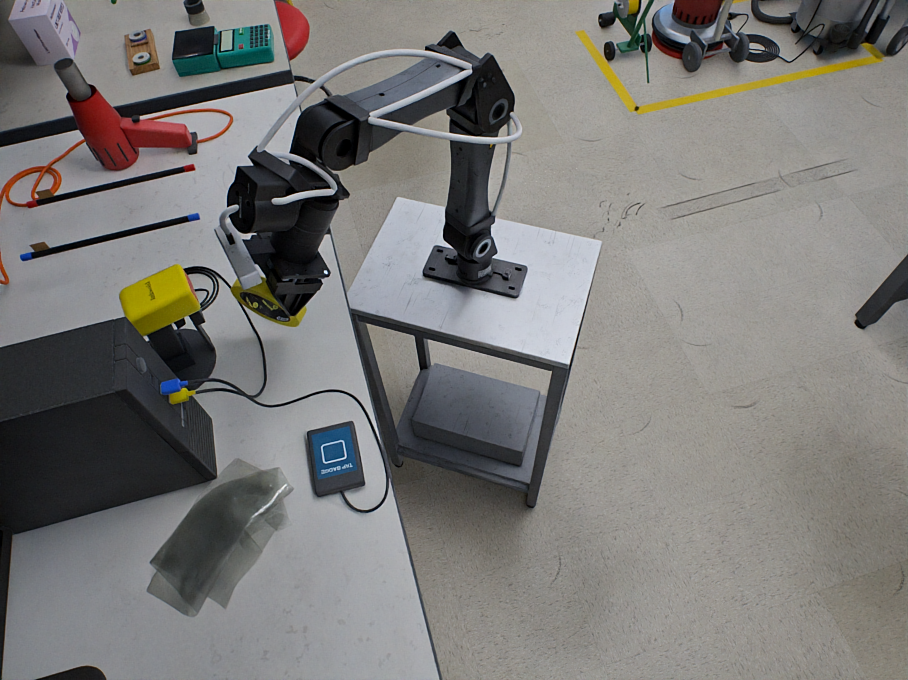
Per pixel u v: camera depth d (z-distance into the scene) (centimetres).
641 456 184.2
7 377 67.5
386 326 117.4
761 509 174.6
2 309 107.9
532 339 110.8
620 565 168.1
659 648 157.1
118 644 78.8
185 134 124.4
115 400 67.3
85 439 71.8
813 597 161.9
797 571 165.5
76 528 86.9
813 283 214.9
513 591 165.6
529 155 253.4
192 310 88.8
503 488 180.6
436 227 125.6
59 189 123.3
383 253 122.5
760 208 234.0
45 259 113.6
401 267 120.5
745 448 184.2
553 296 115.6
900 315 206.7
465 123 87.4
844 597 161.6
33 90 140.9
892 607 159.8
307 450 92.0
